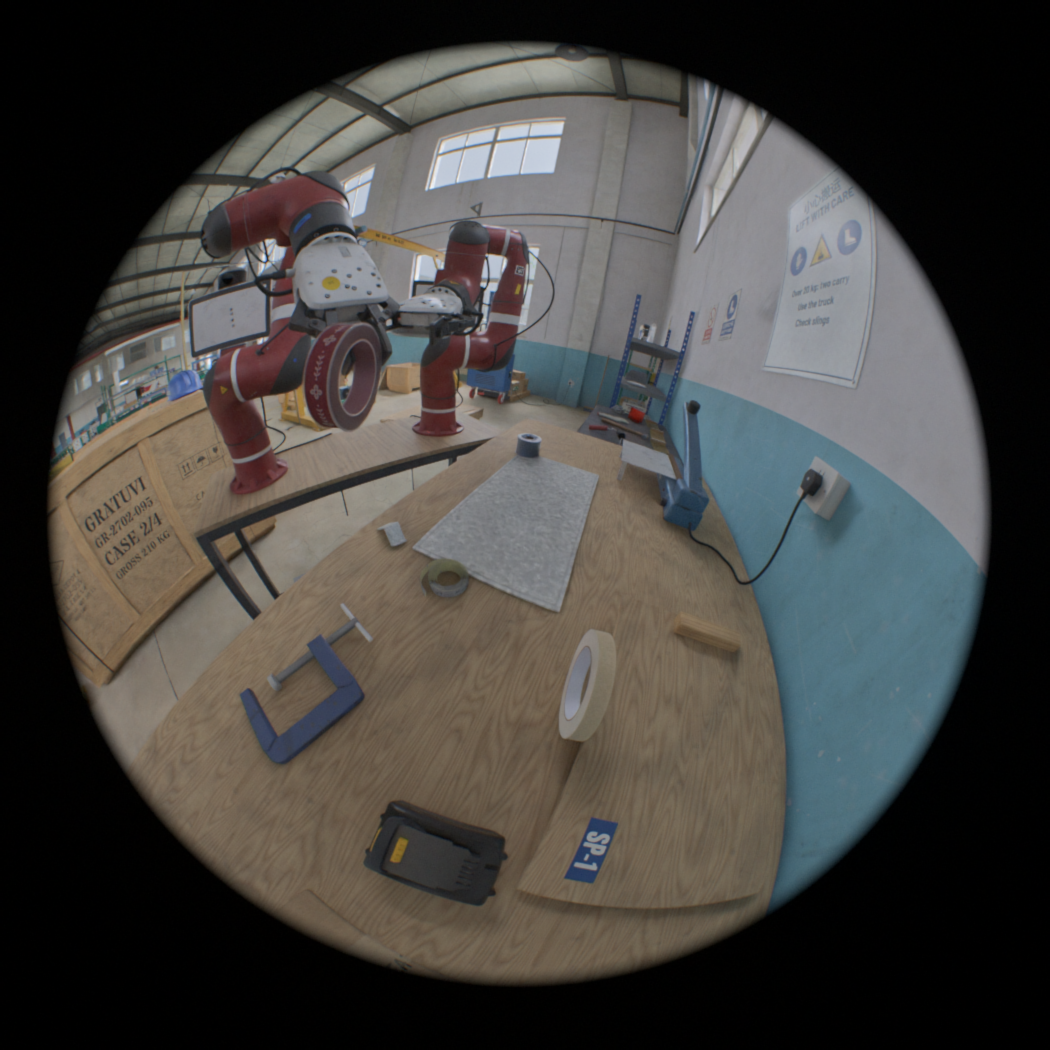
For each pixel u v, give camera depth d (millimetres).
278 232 133
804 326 348
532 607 377
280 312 348
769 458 535
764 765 155
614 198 2717
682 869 78
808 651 248
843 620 198
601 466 831
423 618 333
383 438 887
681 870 77
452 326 313
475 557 433
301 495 586
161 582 591
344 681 225
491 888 77
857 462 225
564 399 5429
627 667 290
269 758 130
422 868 79
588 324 4432
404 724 218
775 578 410
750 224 490
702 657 302
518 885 85
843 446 263
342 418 202
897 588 112
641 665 293
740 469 695
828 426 306
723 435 877
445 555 426
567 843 124
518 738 228
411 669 272
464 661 295
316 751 162
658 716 236
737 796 133
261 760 123
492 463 727
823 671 197
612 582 437
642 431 1639
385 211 3843
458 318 316
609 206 2864
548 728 240
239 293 283
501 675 287
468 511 529
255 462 525
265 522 1291
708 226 1074
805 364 370
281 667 220
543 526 526
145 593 477
